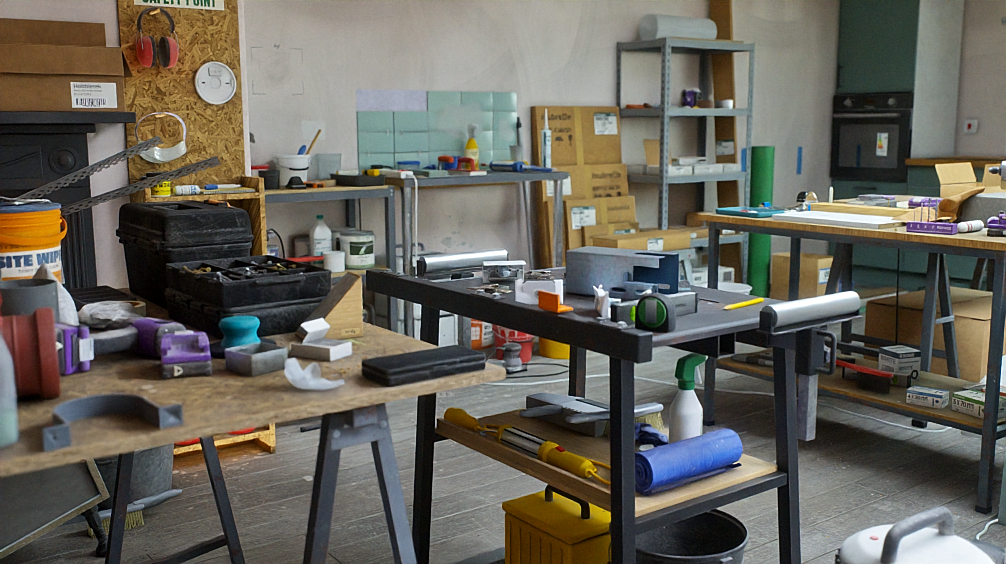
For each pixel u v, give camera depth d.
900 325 4.286
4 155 2.987
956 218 3.325
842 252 4.126
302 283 1.906
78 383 1.537
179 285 1.989
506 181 4.869
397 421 3.903
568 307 1.888
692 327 1.860
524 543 2.425
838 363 3.437
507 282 2.393
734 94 6.069
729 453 2.046
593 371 4.670
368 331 1.910
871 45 6.773
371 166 4.793
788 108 6.759
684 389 2.137
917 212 3.267
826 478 3.259
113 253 3.278
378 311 4.905
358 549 2.733
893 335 4.318
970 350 4.043
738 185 6.122
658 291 2.205
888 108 6.690
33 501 2.510
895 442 3.621
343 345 1.699
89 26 3.137
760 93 6.569
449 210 5.219
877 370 3.298
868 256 6.952
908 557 1.551
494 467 3.378
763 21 6.497
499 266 2.387
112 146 3.234
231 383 1.533
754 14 6.437
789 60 6.702
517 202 5.479
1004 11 6.601
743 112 5.895
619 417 1.798
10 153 2.996
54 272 1.972
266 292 1.863
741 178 5.959
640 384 4.436
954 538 1.622
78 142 3.113
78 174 2.646
